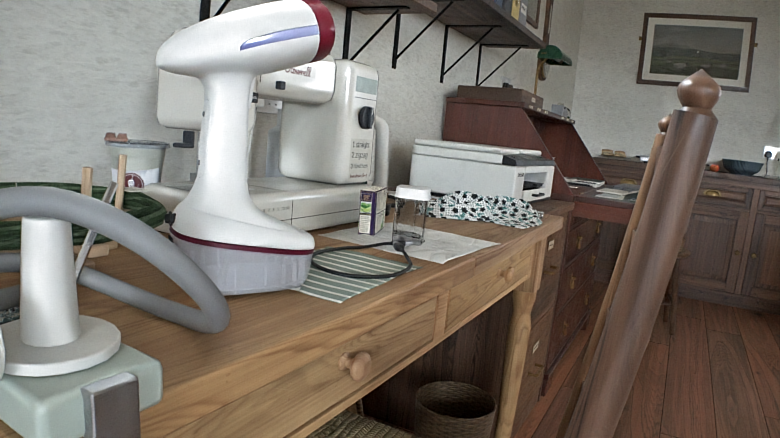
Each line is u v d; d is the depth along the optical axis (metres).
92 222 0.282
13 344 0.285
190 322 0.419
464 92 2.085
